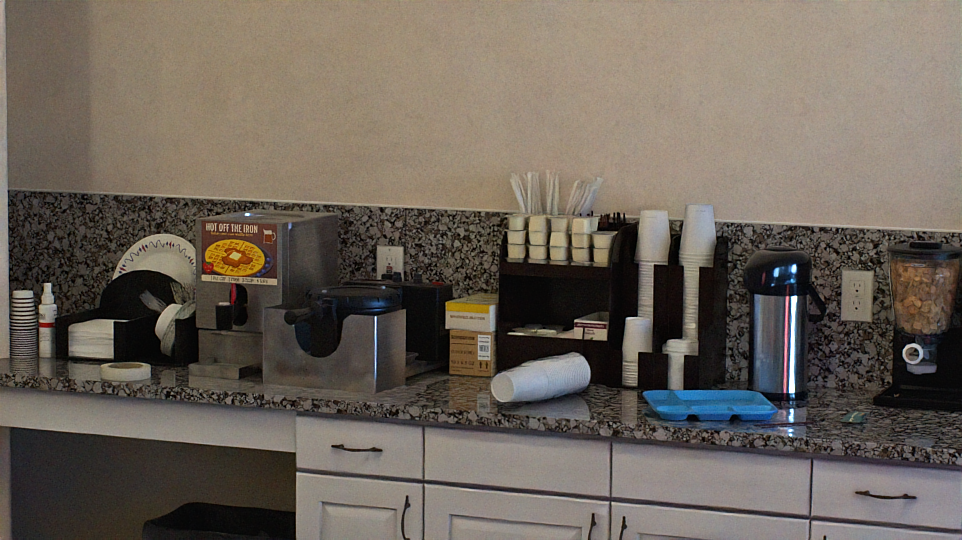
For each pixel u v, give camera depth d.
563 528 4.788
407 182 5.526
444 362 5.353
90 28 5.815
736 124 5.204
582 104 5.338
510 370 4.847
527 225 5.271
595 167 5.342
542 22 5.355
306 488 5.000
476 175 5.457
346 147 5.578
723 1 5.187
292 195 5.646
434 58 5.467
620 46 5.289
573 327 5.371
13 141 5.935
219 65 5.687
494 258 5.440
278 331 5.107
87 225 5.854
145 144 5.788
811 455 4.586
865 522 4.558
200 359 5.365
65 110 5.867
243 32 5.653
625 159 5.312
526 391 4.842
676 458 4.672
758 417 4.725
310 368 5.082
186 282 5.625
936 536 4.485
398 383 5.117
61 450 5.974
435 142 5.488
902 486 4.501
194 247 5.743
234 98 5.680
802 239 5.153
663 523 4.696
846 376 5.146
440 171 5.491
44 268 5.916
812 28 5.116
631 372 5.124
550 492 4.807
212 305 5.334
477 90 5.434
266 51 5.634
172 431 5.131
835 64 5.105
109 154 5.831
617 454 4.719
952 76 5.010
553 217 5.202
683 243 5.163
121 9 5.776
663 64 5.255
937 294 4.871
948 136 5.026
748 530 4.629
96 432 5.206
